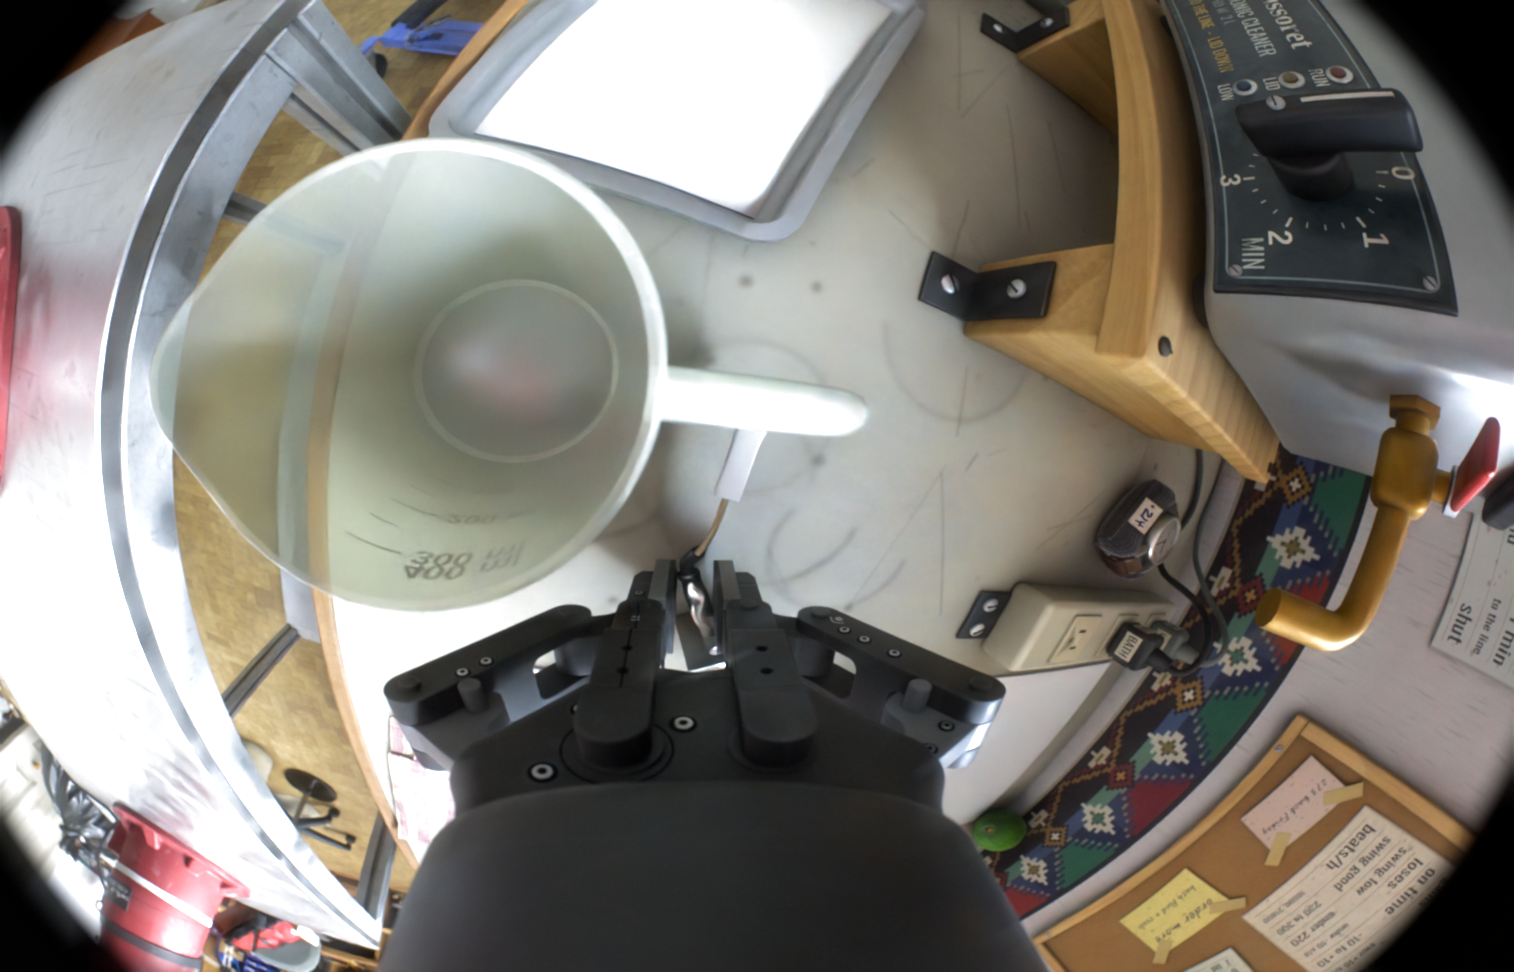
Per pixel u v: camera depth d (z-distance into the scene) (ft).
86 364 0.167
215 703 0.461
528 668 0.313
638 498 0.543
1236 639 0.790
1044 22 0.331
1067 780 1.110
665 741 0.231
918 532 0.664
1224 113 0.171
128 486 0.279
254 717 3.033
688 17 0.333
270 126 1.529
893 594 0.690
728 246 0.476
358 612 0.488
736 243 0.476
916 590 0.700
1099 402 0.660
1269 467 0.482
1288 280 0.179
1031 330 0.461
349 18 1.212
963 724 0.266
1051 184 0.539
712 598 0.562
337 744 3.426
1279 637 0.662
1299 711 0.513
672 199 0.398
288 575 2.173
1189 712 0.839
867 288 0.530
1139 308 0.310
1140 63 0.218
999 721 0.924
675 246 0.462
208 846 0.375
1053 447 0.690
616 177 0.376
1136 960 0.387
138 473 0.299
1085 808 0.986
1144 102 0.242
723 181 0.435
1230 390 0.377
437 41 1.583
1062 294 0.418
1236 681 0.740
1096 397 0.635
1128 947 0.455
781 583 0.630
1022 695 0.910
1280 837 0.331
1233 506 0.904
